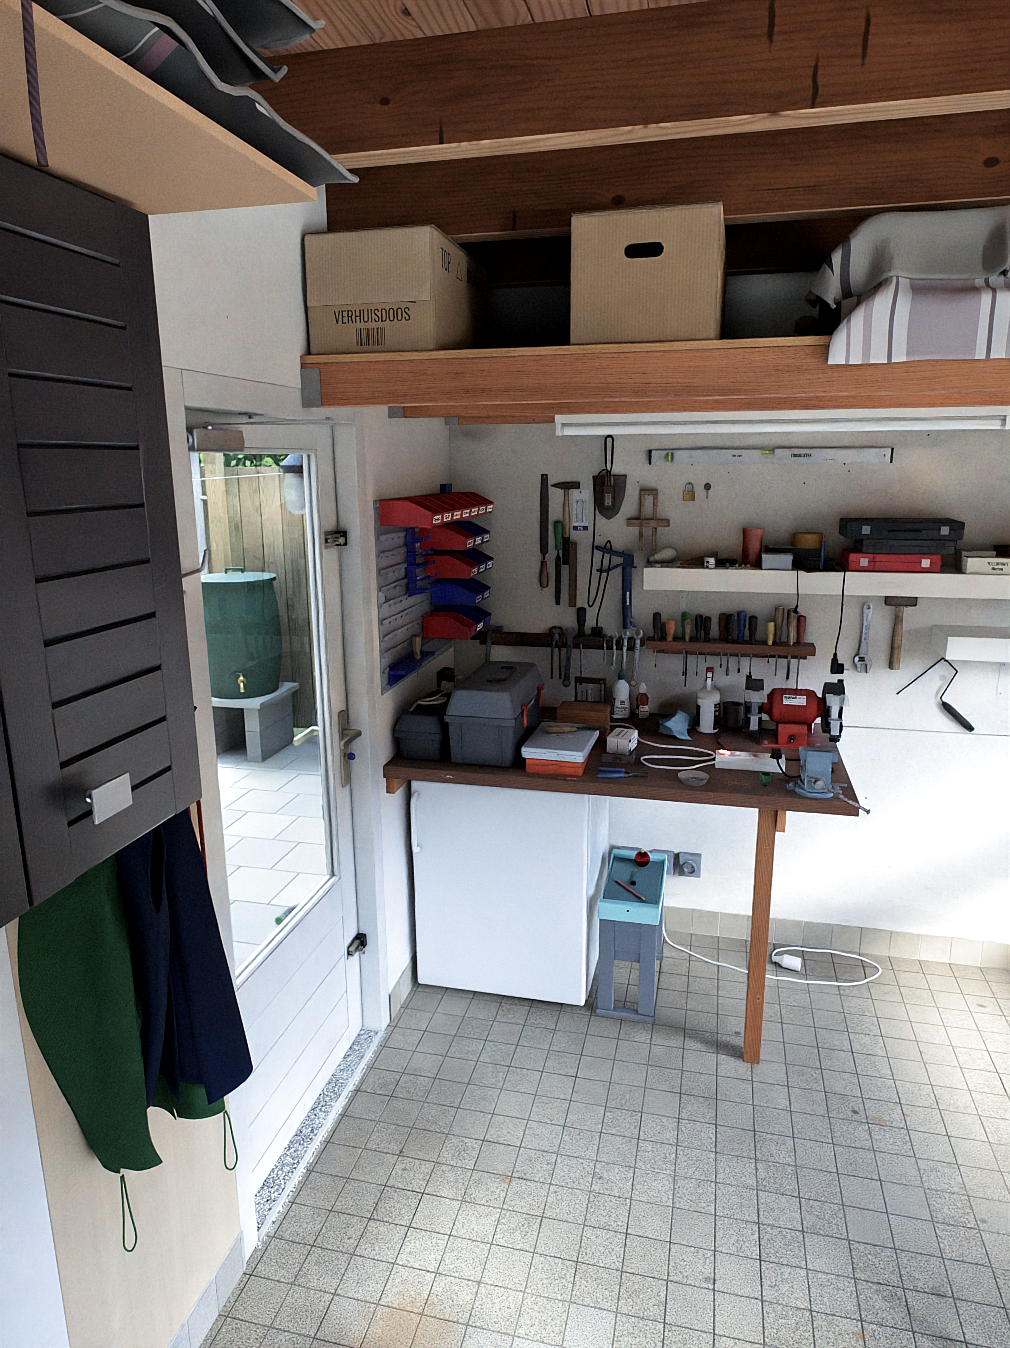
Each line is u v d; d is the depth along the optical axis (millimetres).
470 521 3200
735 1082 2630
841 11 1339
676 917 3462
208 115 791
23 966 1328
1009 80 1309
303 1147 2380
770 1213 2173
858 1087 2606
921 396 2300
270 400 1966
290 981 2355
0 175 779
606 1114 2506
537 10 1403
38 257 826
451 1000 3041
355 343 2082
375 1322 1905
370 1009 2853
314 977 2500
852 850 3241
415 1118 2496
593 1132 2439
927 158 1863
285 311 2012
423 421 2966
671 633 3142
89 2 617
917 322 1763
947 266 1797
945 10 1308
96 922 1368
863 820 3207
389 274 2016
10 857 827
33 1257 1378
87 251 889
